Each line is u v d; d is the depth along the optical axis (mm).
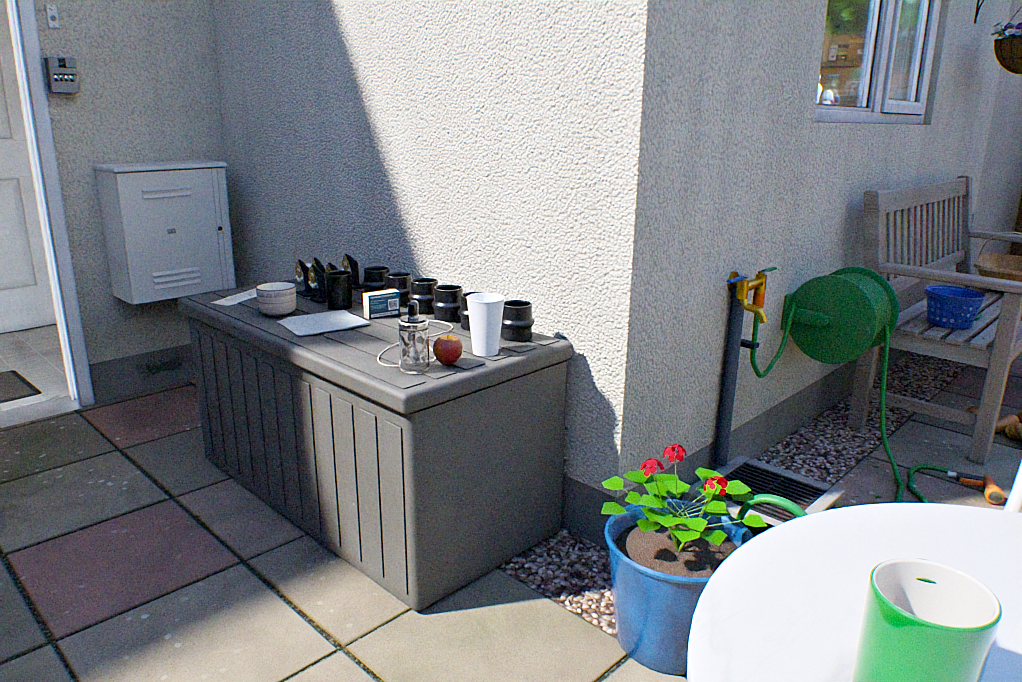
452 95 2038
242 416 2136
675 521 1434
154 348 3038
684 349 2003
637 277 1763
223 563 1886
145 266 2718
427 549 1667
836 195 2538
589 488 1988
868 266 2601
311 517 1957
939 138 3271
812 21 2130
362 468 1723
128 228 2645
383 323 2004
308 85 2525
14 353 3485
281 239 2874
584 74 1715
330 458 1814
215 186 2841
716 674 538
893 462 2376
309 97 2536
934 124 3175
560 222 1861
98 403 2905
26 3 2441
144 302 2744
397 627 1662
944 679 454
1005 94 4005
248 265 3119
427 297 2084
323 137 2525
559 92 1777
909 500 2237
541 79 1807
